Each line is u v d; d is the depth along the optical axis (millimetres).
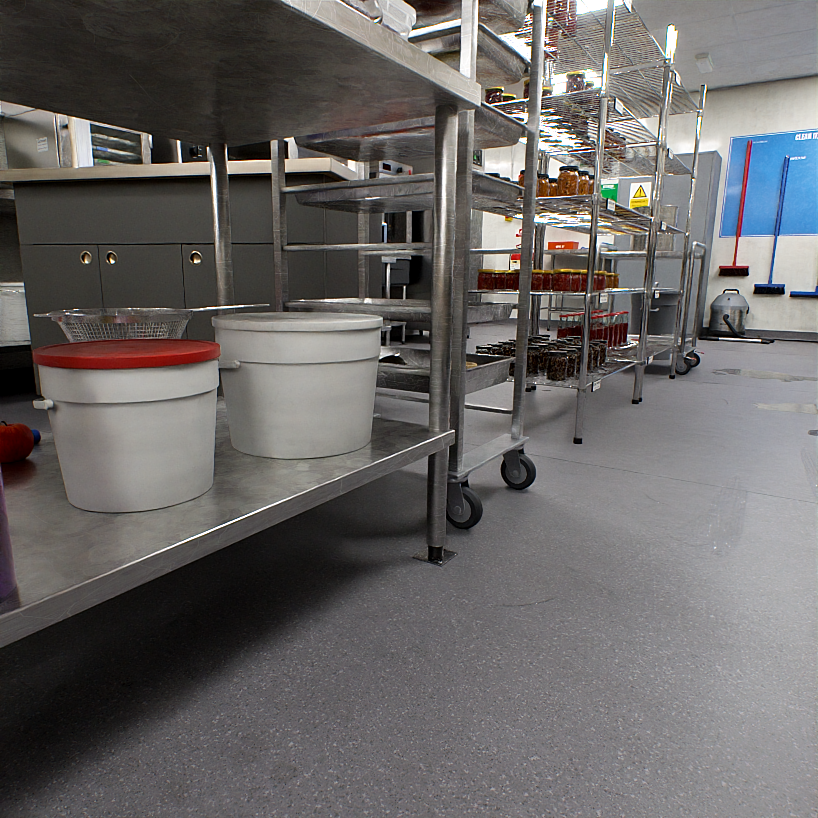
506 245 7664
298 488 869
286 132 1284
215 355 815
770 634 1001
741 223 6247
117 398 725
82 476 762
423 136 1413
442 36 1256
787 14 4431
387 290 4707
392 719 799
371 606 1074
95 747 745
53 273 2174
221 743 754
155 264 2075
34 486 865
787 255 6083
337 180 2009
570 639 982
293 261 1962
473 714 810
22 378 3191
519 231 7538
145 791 682
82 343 867
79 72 916
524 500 1600
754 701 840
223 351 1004
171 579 1162
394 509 1528
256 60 859
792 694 855
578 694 851
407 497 1613
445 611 1061
